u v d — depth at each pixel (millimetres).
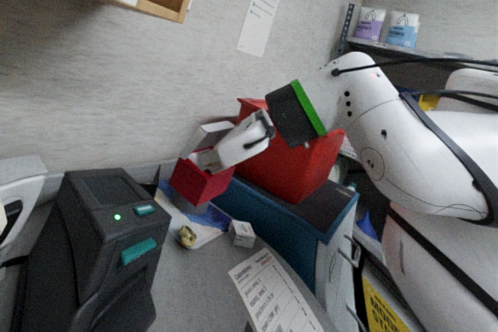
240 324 490
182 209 688
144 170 773
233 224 649
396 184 327
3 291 458
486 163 336
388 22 2119
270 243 690
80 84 622
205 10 888
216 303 495
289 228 673
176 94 855
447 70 1783
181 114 887
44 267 431
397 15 1730
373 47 1892
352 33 2209
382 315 1486
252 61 1154
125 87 714
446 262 554
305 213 697
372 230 1539
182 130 904
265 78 1262
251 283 545
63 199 459
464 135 352
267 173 789
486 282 545
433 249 562
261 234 710
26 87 534
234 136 420
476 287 539
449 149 335
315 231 638
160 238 440
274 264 603
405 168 324
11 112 518
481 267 548
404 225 588
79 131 636
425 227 573
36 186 452
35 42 536
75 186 450
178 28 815
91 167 673
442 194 317
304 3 1435
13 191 430
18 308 435
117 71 688
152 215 440
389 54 2028
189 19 842
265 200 731
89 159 666
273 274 581
